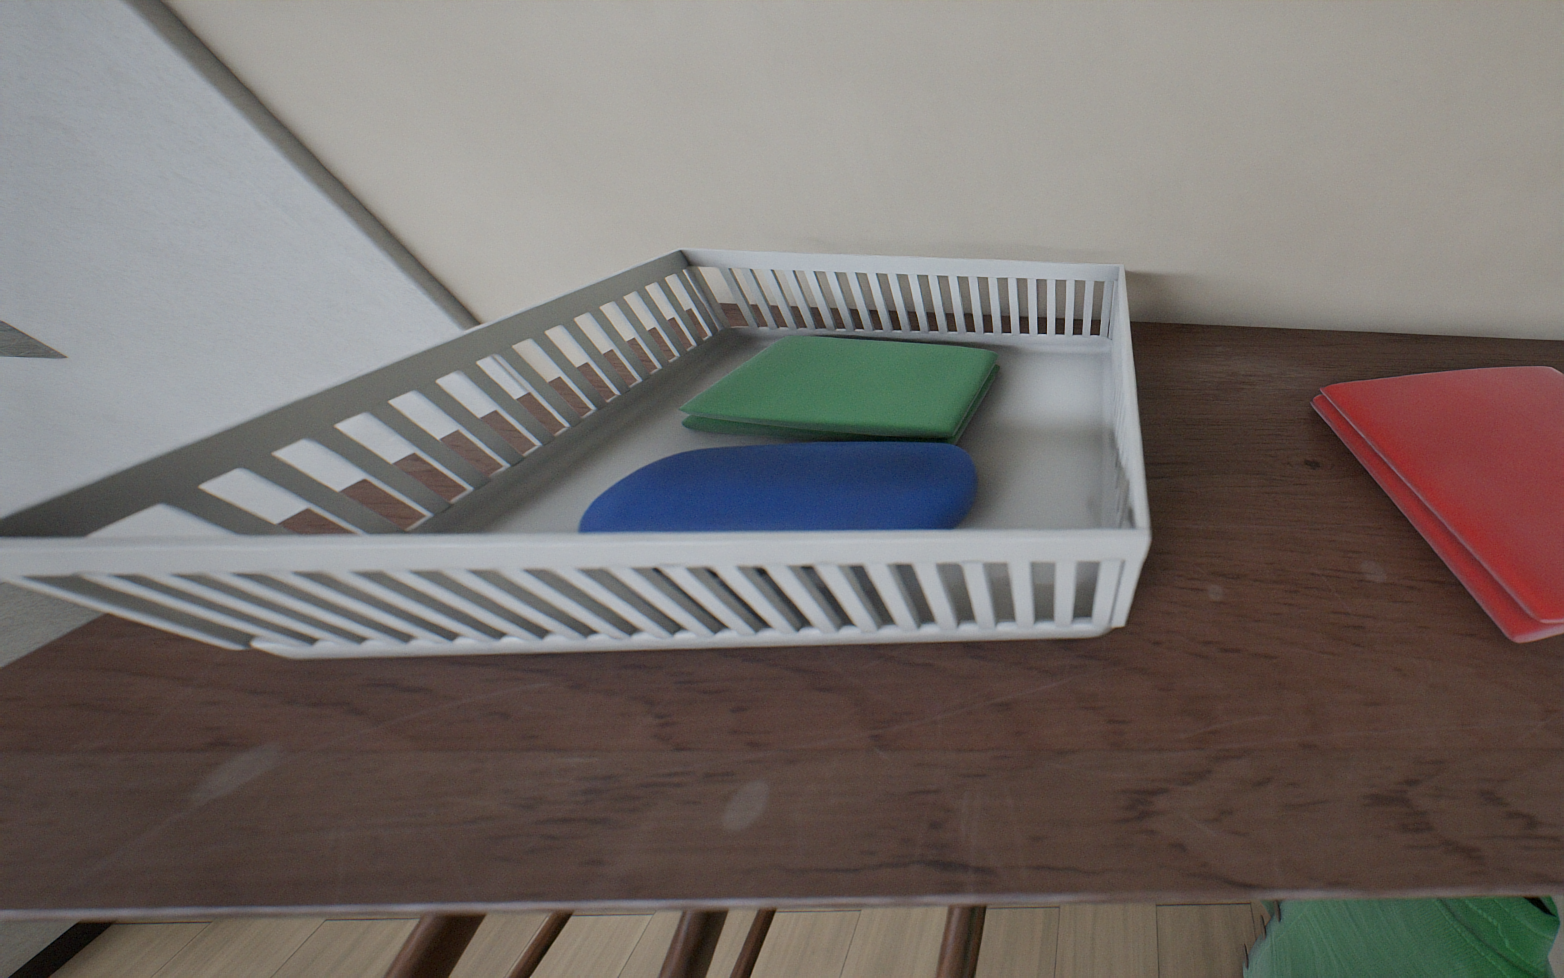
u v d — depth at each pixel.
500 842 0.126
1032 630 0.170
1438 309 0.421
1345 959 0.366
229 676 0.154
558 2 0.271
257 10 0.272
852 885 0.123
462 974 0.774
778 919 0.844
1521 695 0.173
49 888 0.115
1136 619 0.188
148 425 0.506
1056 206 0.354
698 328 0.365
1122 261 0.385
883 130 0.318
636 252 0.375
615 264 0.382
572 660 0.164
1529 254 0.385
